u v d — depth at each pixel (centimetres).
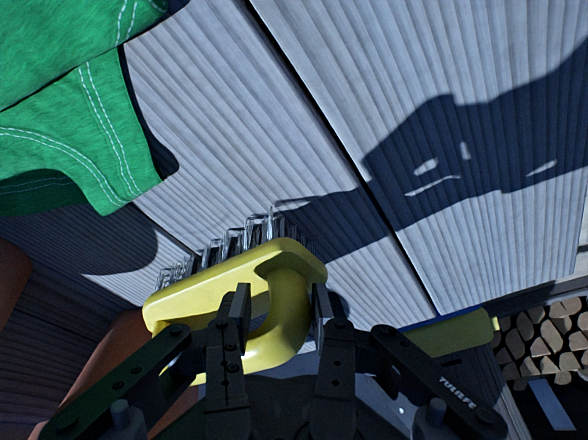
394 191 18.1
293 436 7.7
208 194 18.2
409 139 15.5
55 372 30.0
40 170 16.6
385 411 117.9
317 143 15.8
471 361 189.4
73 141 15.1
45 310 29.5
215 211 19.2
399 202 18.7
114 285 25.6
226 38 12.1
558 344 172.1
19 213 17.7
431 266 23.5
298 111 14.5
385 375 12.2
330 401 8.0
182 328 12.2
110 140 15.2
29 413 27.1
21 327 29.0
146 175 16.0
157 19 10.8
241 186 17.8
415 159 16.4
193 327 22.8
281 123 15.0
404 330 108.1
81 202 18.3
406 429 132.1
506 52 12.2
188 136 15.4
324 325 13.6
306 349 35.1
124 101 13.7
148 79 13.2
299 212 19.3
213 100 14.1
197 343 12.0
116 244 21.6
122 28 10.6
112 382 9.1
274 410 8.6
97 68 12.5
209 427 7.0
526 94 13.5
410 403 10.1
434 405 8.5
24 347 28.6
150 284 25.3
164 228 20.4
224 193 18.2
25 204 17.5
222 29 11.8
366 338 12.6
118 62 12.4
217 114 14.6
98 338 34.3
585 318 172.4
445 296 27.0
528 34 11.7
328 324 12.8
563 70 12.7
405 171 17.0
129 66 12.7
